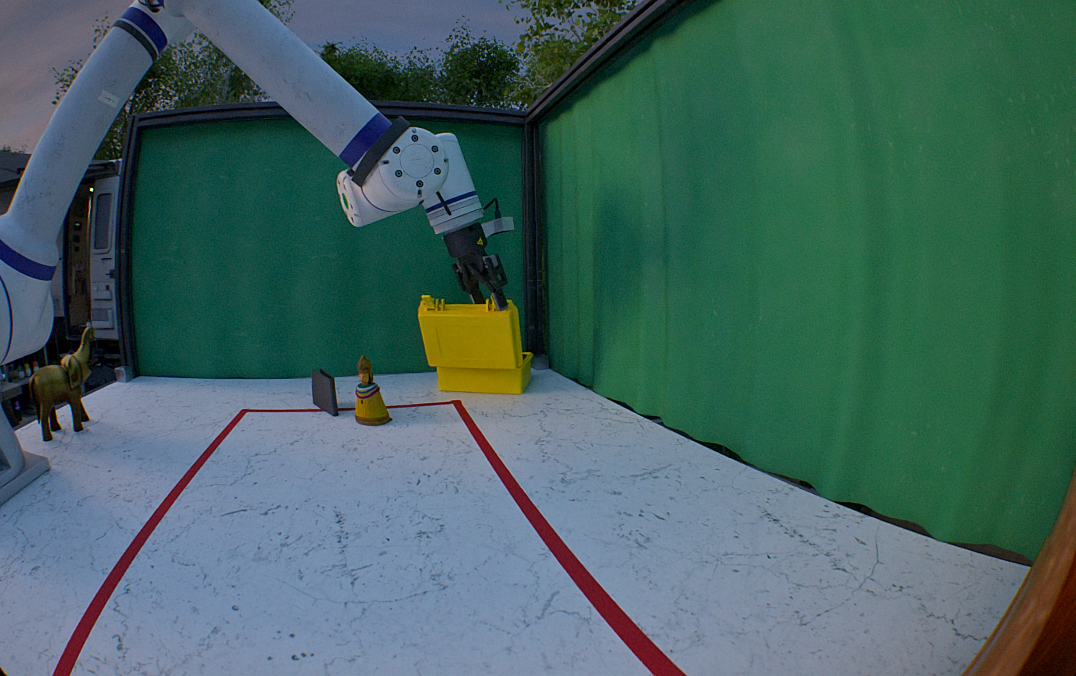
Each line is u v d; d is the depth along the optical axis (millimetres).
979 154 202
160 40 403
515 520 386
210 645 136
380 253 1020
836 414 353
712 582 259
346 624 208
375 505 397
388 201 541
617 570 295
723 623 208
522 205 1144
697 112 564
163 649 106
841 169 352
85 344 417
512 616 241
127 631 99
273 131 896
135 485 296
